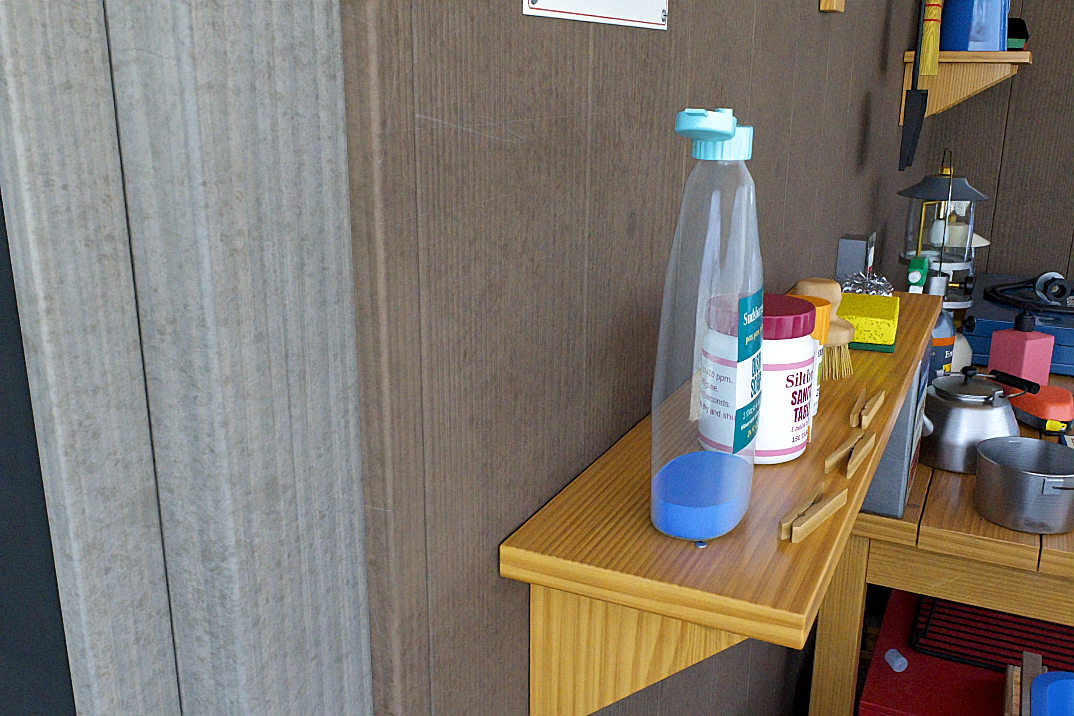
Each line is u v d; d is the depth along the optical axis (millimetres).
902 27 1845
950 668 1656
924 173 2639
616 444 701
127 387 364
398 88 412
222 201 350
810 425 704
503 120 497
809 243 1284
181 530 387
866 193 1698
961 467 1524
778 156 1059
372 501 453
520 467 569
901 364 897
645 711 870
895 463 1352
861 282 1085
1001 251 2620
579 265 609
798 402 657
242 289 365
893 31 1742
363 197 413
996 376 1633
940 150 2623
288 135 377
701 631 556
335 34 394
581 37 569
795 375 648
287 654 418
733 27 844
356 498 449
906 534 1370
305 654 430
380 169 408
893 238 2166
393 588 462
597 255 633
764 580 516
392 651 471
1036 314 2094
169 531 390
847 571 1445
